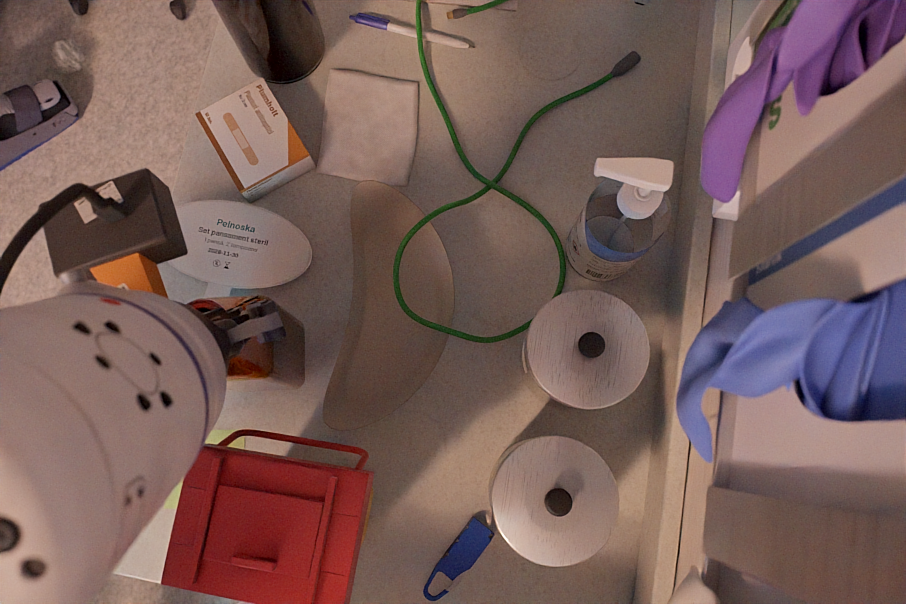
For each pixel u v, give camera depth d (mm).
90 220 368
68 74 1731
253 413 665
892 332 226
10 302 1616
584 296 575
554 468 546
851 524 198
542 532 537
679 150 712
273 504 468
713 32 674
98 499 175
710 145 337
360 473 475
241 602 975
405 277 687
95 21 1760
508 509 542
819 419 245
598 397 559
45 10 1769
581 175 709
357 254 664
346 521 469
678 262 663
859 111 250
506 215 701
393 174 706
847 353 241
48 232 367
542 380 563
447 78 731
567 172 709
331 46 740
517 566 635
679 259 662
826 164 252
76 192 322
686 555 565
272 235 677
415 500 647
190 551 467
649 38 738
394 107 723
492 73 732
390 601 630
